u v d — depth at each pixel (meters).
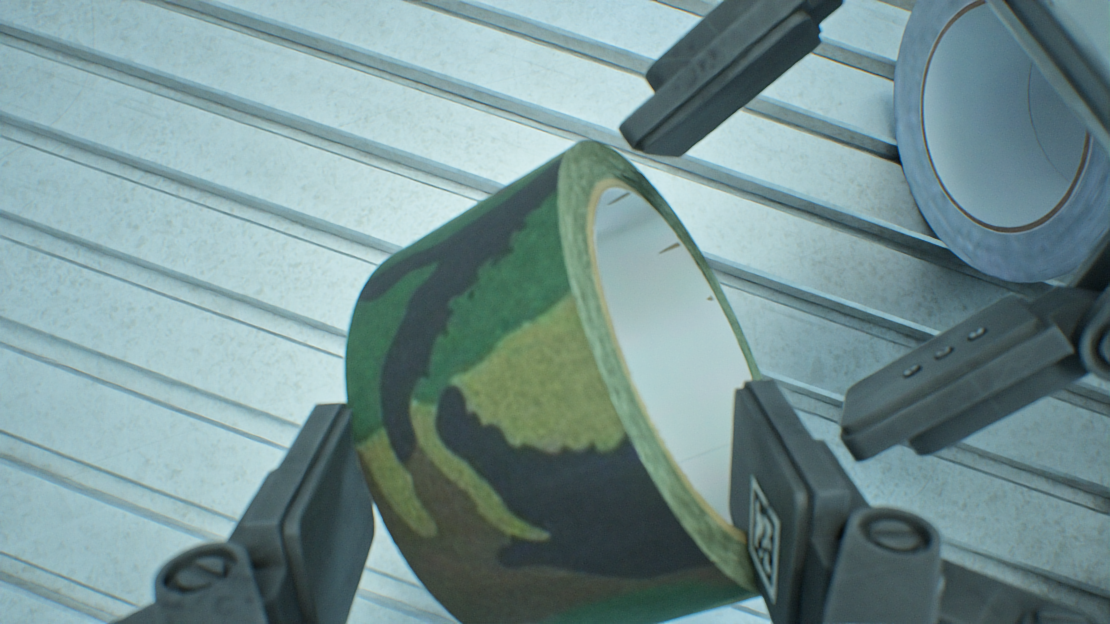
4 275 0.275
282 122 0.306
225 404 0.280
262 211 0.299
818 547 0.104
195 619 0.088
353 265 0.284
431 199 0.292
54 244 0.291
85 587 0.252
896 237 0.306
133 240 0.281
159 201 0.286
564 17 0.315
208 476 0.262
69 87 0.295
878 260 0.296
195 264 0.280
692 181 0.300
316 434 0.125
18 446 0.272
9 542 0.252
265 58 0.303
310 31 0.307
